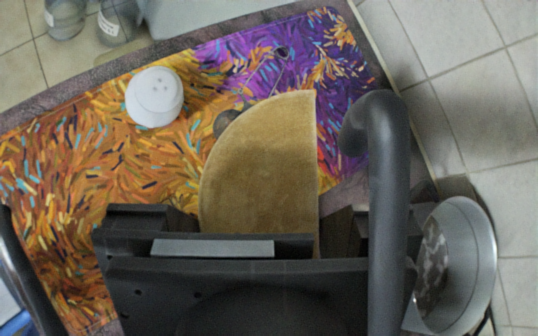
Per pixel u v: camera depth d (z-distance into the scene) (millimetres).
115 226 145
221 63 493
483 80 485
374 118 60
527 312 557
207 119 475
